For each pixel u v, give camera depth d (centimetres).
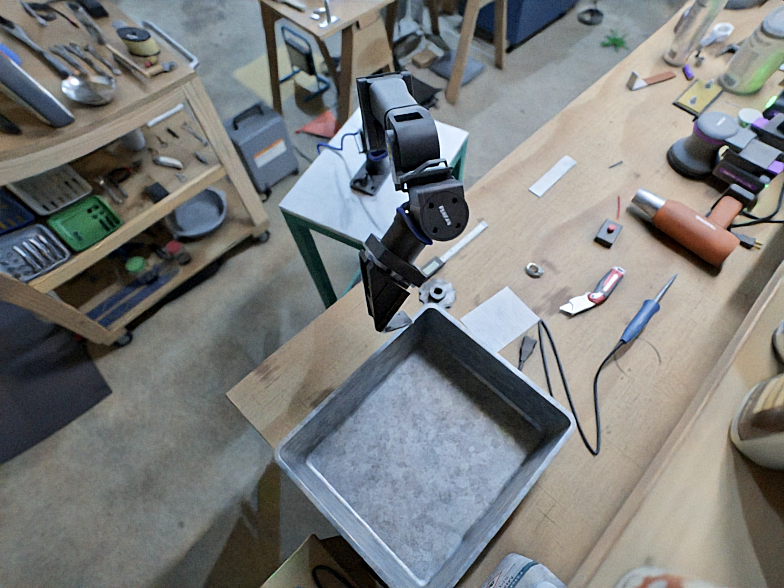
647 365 80.1
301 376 78.0
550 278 88.1
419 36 270.2
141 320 180.3
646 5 290.4
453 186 47.4
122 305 165.3
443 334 77.0
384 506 68.4
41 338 175.3
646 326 83.6
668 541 31.6
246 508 149.4
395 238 55.5
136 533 145.1
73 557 142.7
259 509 149.4
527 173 100.7
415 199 48.8
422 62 252.5
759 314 38.8
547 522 68.1
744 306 86.0
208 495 150.9
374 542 64.4
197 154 153.8
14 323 178.2
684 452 34.5
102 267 172.9
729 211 89.6
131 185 148.5
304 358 79.5
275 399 76.0
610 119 109.4
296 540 145.3
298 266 193.4
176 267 173.1
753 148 92.2
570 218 95.0
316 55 259.8
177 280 170.8
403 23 271.3
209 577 139.8
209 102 132.3
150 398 165.8
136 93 118.1
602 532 67.5
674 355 81.1
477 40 269.5
